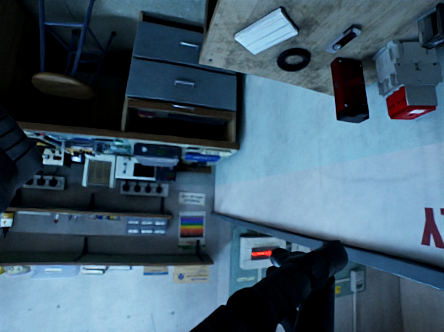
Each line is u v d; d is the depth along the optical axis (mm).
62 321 1226
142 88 991
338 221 498
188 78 1069
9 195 146
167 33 1069
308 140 639
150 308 1396
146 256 1397
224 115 1099
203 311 1501
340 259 96
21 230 1230
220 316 71
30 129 818
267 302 75
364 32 288
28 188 1274
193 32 1116
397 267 332
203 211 1611
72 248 1306
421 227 319
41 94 1268
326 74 406
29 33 1099
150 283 1424
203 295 1519
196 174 1635
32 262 1057
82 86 959
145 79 1001
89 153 1030
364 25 276
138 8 1047
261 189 919
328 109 560
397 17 260
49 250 1262
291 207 697
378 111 411
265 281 85
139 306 1377
